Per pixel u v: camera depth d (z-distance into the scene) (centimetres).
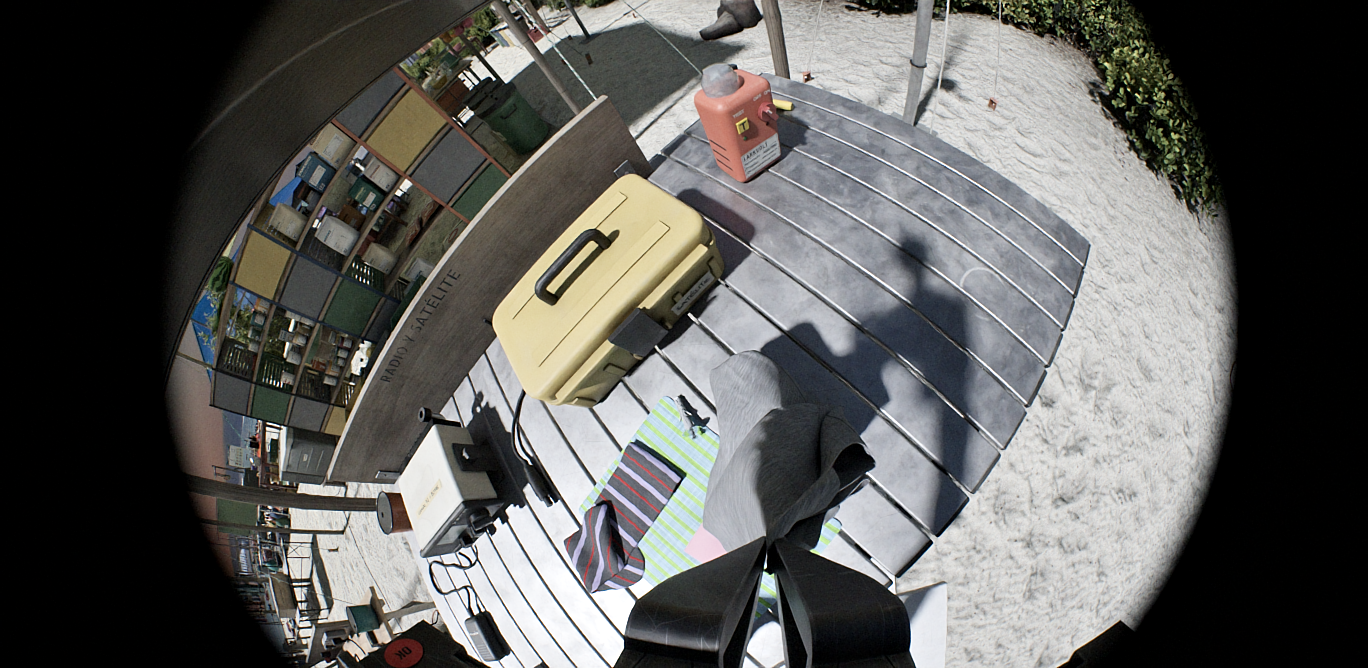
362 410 37.3
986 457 25.3
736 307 40.6
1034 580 50.9
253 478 167.8
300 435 128.9
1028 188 96.5
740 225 44.7
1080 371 69.1
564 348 32.8
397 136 106.6
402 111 100.9
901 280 35.2
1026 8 112.0
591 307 33.3
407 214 288.6
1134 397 53.8
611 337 31.0
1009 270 30.6
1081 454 59.8
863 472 20.5
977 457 25.7
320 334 239.4
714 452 35.0
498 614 33.8
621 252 35.0
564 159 41.5
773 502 12.6
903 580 70.4
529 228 44.8
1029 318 28.0
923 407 29.8
